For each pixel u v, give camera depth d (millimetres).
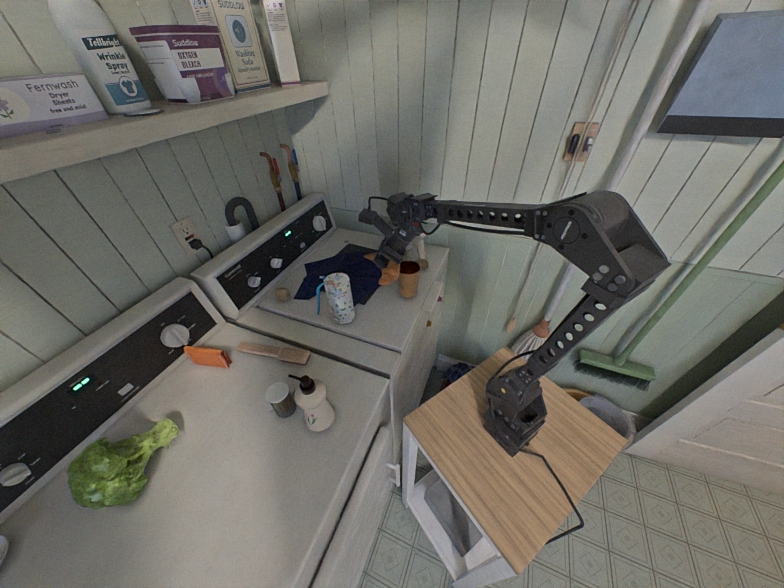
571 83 782
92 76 553
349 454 629
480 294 1352
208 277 865
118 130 513
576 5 694
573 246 364
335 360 857
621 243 383
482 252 1209
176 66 618
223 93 710
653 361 1218
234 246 985
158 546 524
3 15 514
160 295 800
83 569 504
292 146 1239
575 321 429
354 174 1215
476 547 1079
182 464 627
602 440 683
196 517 554
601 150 847
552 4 707
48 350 673
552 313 1176
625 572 1119
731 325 1008
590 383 1434
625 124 792
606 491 1319
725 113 670
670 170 815
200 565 502
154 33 580
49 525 554
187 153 853
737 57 603
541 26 738
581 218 343
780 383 942
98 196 690
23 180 578
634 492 1312
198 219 931
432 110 953
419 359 1189
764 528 1201
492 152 962
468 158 1003
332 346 857
